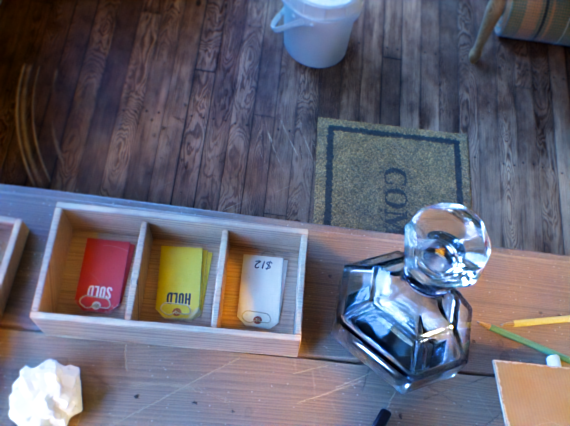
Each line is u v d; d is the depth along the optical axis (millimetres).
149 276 645
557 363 669
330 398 634
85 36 1875
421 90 1997
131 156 1754
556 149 1995
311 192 1801
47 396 558
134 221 628
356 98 1946
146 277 641
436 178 1874
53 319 570
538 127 2016
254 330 641
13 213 653
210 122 1834
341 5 1739
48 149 1723
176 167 1763
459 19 2133
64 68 1824
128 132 1780
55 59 1830
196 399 613
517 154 1964
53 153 1720
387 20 2081
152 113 1814
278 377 634
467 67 2061
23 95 1771
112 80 1834
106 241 647
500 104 2026
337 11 1749
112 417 595
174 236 654
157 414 603
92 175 1715
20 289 626
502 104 2027
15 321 613
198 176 1764
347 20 1796
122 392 605
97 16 1908
